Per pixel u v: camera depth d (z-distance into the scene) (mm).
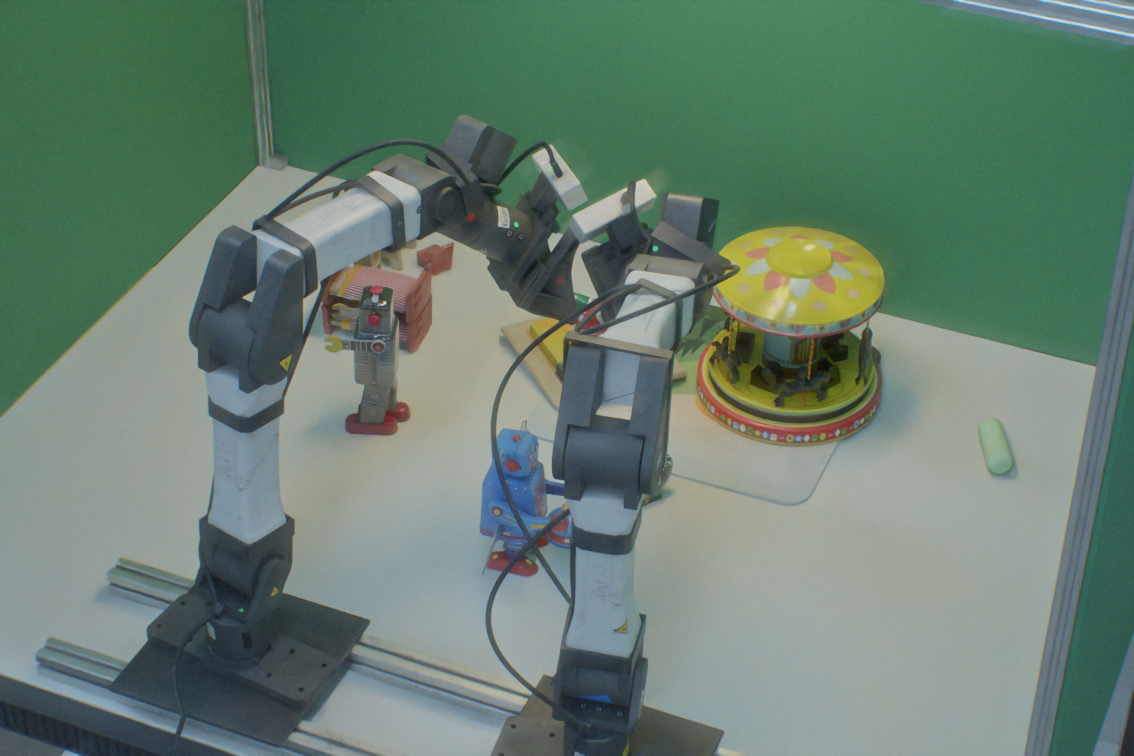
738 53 2803
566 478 2030
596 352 2017
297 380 2802
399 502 2622
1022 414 2768
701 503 2627
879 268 2704
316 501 2621
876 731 2344
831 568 2542
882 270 2896
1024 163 2730
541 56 2922
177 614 2401
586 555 2083
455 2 2929
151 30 2840
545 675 2351
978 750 2325
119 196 2868
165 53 2886
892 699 2381
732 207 2934
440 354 2848
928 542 2579
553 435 2717
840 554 2561
